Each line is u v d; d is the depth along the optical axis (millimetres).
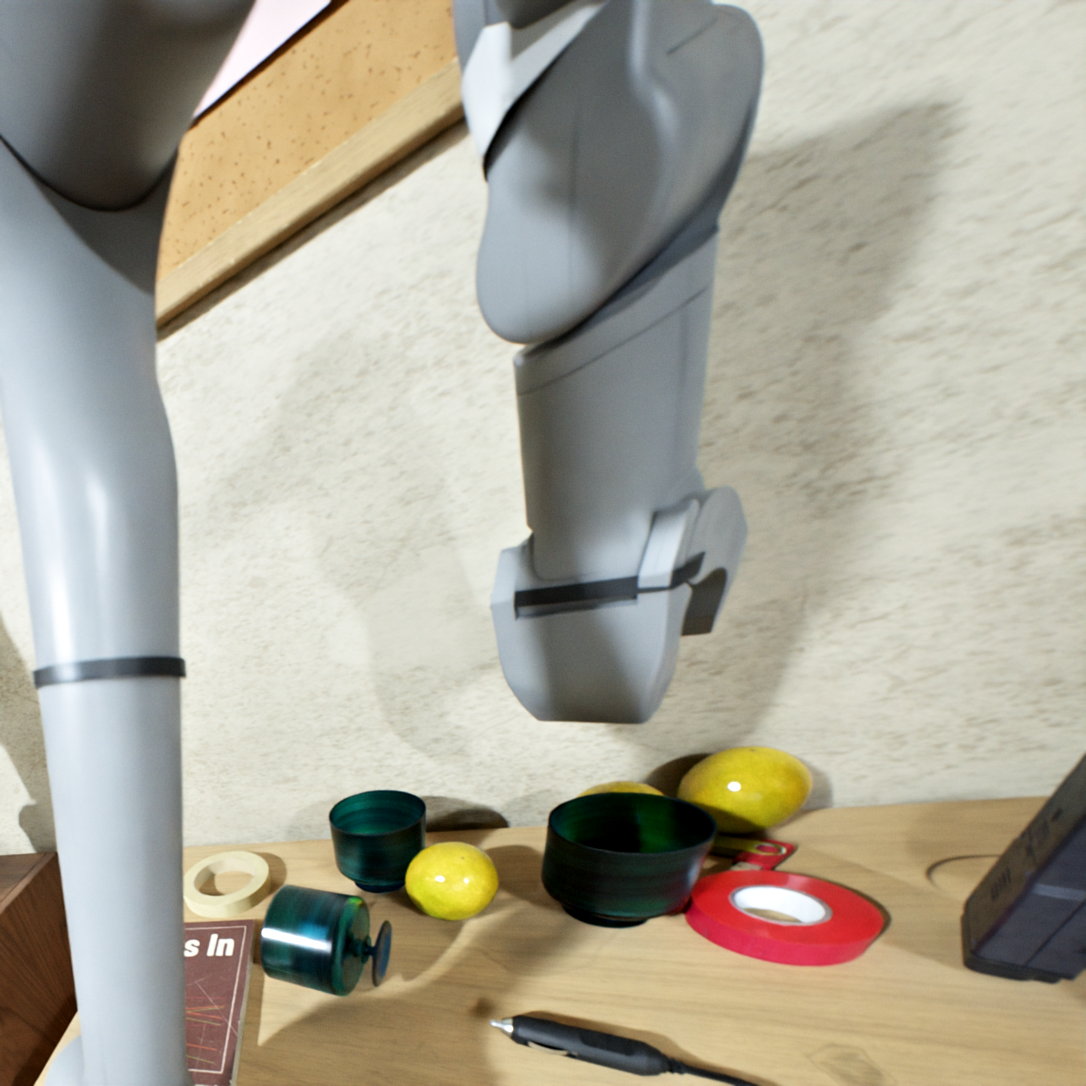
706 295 184
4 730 675
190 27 79
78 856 145
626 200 164
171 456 116
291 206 296
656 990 300
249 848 597
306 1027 359
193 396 381
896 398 268
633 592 235
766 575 325
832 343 265
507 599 281
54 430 103
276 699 503
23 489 112
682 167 157
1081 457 258
